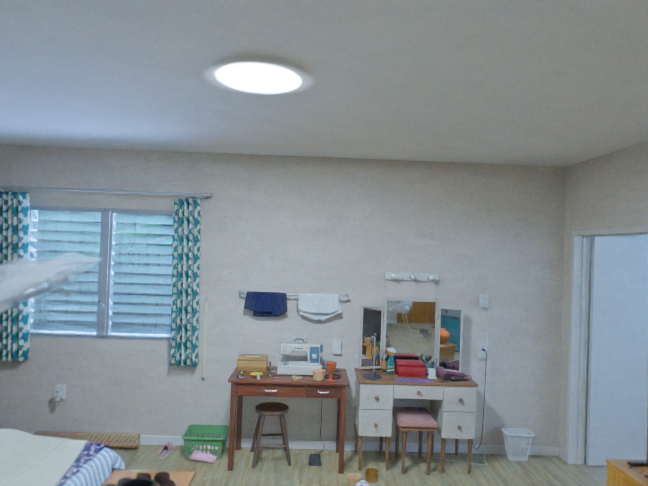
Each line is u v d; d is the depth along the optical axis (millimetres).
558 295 4515
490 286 4502
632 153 3590
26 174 4426
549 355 4505
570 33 1844
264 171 4473
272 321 4454
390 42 1980
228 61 2186
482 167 4517
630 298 4332
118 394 4415
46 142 4270
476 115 2970
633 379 4325
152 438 4407
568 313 4400
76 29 1965
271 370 4282
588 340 4333
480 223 4509
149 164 4451
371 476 3825
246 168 4470
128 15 1827
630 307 4331
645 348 4339
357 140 3758
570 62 2116
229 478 3820
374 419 4013
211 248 4452
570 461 4319
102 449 2986
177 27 1913
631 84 2354
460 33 1877
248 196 4466
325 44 2022
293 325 4458
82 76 2523
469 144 3757
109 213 4439
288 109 2987
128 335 4435
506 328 4500
